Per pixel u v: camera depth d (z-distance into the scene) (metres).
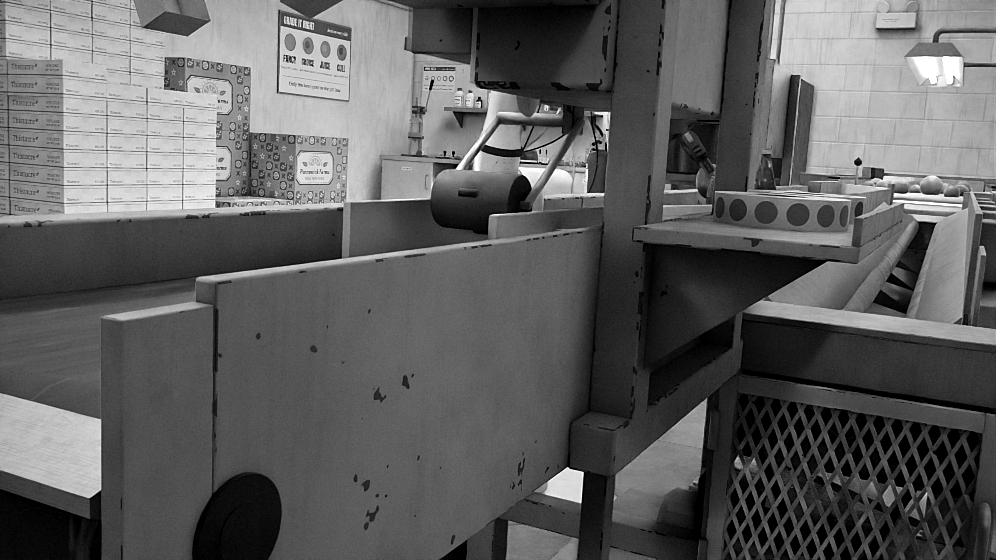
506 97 2.341
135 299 0.649
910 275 3.153
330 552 0.454
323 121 7.831
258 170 6.389
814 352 1.102
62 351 0.482
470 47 0.782
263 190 6.387
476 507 0.596
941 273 1.971
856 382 1.084
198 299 0.367
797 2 7.298
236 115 6.266
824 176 4.571
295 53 7.395
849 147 7.227
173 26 4.728
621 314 0.743
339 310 0.438
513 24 0.750
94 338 0.517
